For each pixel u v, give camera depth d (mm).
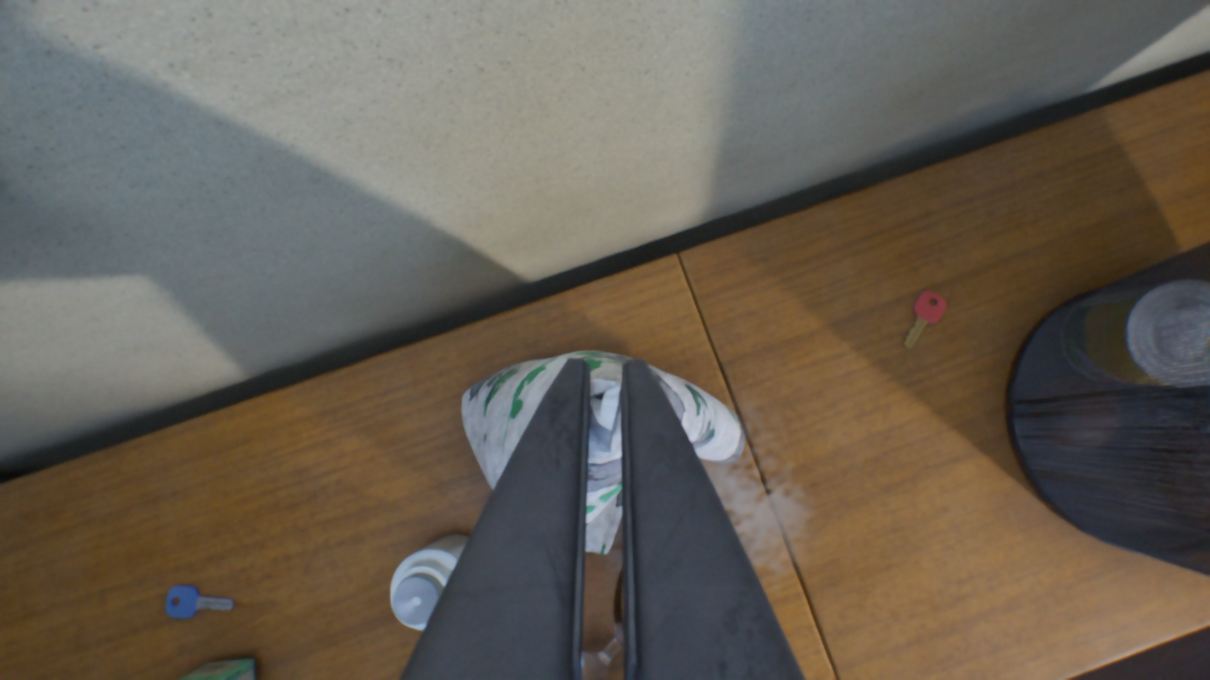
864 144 534
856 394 565
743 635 106
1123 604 539
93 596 544
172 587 545
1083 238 584
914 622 538
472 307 604
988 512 550
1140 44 528
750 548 547
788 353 571
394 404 566
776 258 583
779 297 578
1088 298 563
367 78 245
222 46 206
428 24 228
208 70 214
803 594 542
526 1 234
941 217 588
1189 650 1391
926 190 592
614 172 412
